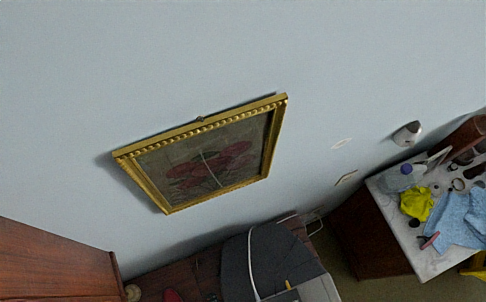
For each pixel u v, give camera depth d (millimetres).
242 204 933
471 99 973
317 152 777
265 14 297
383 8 358
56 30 222
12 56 224
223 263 1007
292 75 418
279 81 419
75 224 562
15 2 192
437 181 1378
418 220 1262
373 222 1507
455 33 494
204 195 692
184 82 342
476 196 1312
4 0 189
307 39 359
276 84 422
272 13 300
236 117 421
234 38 312
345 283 1956
